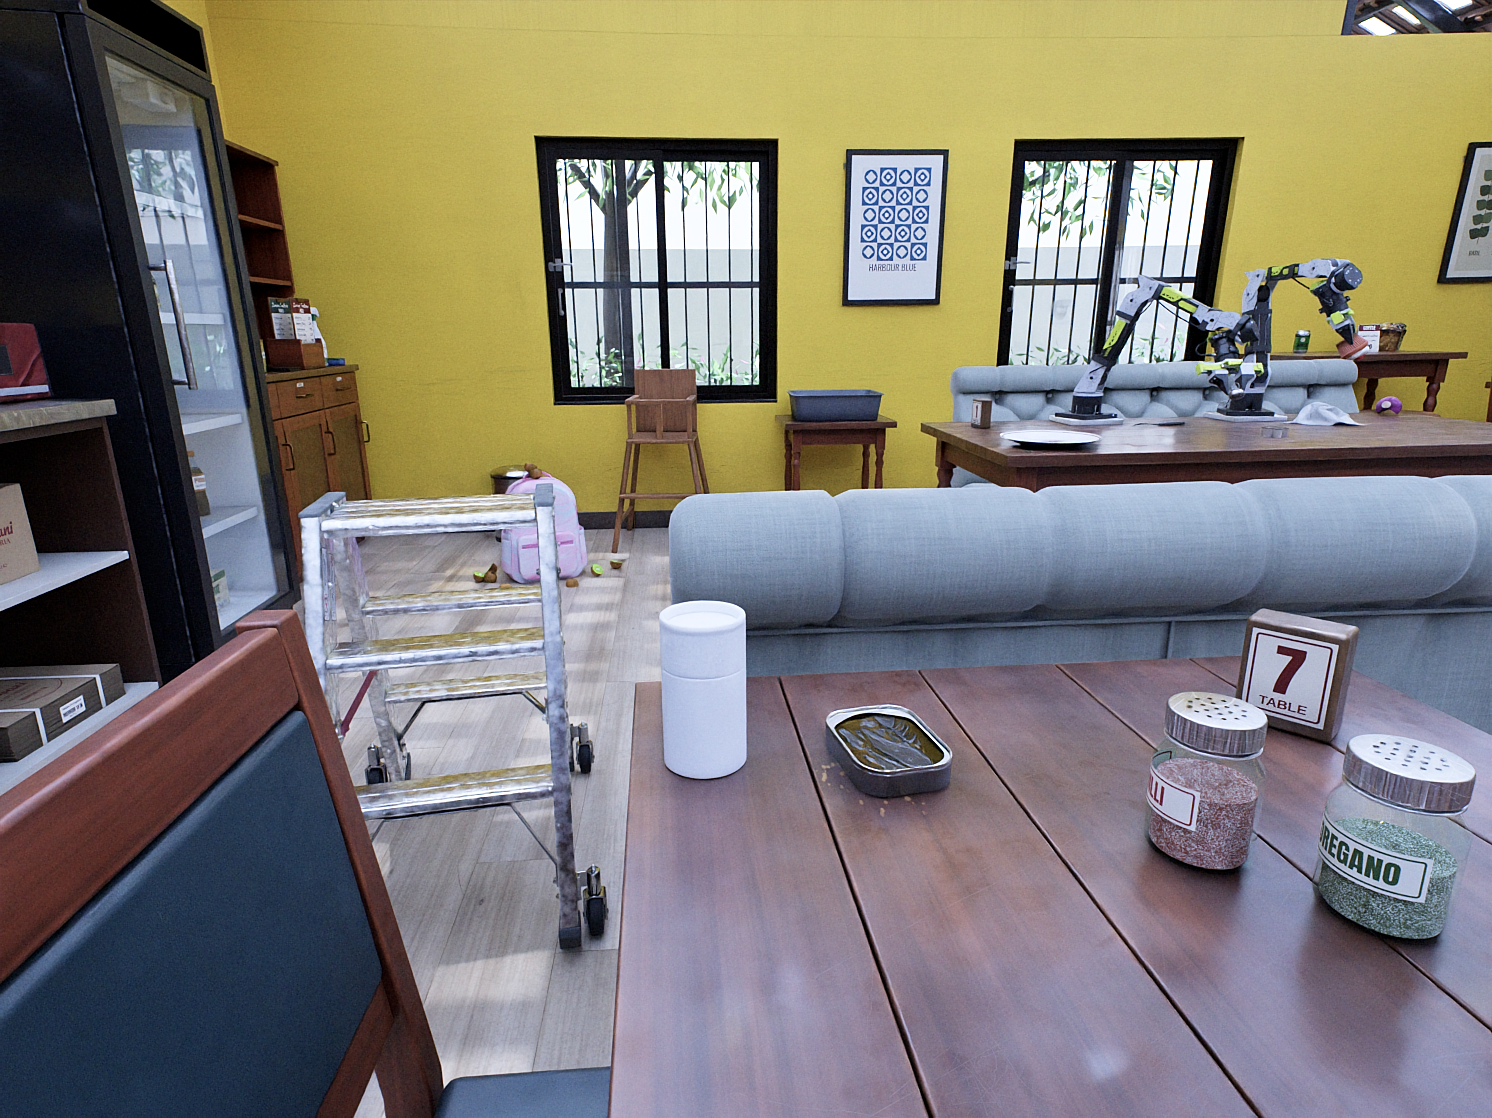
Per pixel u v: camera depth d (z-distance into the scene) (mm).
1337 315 2544
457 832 1894
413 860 1798
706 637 610
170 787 469
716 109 4199
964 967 454
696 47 4122
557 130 4168
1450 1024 422
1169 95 4354
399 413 4463
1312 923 489
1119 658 1028
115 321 2315
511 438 4543
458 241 4265
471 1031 1366
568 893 1494
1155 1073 393
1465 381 4887
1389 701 770
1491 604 1038
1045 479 2294
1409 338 4794
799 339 4524
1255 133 4437
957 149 4337
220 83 4012
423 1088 716
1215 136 4424
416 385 4433
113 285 2292
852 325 4527
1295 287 4666
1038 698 776
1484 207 4614
